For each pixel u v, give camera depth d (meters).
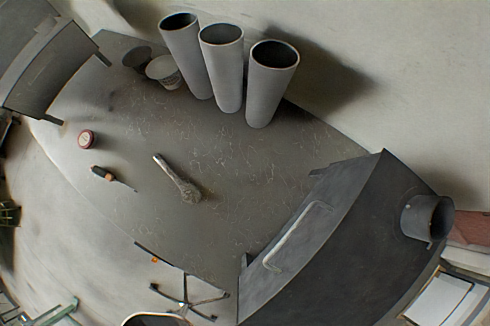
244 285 0.329
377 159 0.242
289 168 0.561
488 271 0.440
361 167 0.284
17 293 0.889
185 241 0.526
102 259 1.155
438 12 0.087
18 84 0.276
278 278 0.252
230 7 0.299
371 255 0.220
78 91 0.591
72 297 1.050
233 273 0.514
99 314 1.041
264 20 0.304
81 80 0.599
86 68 0.608
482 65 0.093
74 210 1.205
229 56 0.288
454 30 0.091
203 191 0.548
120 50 0.620
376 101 0.354
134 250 1.181
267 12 0.277
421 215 0.185
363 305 0.205
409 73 0.227
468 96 0.159
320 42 0.294
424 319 0.741
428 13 0.101
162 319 0.627
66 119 0.573
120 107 0.581
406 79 0.244
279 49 0.277
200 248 0.524
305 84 0.459
